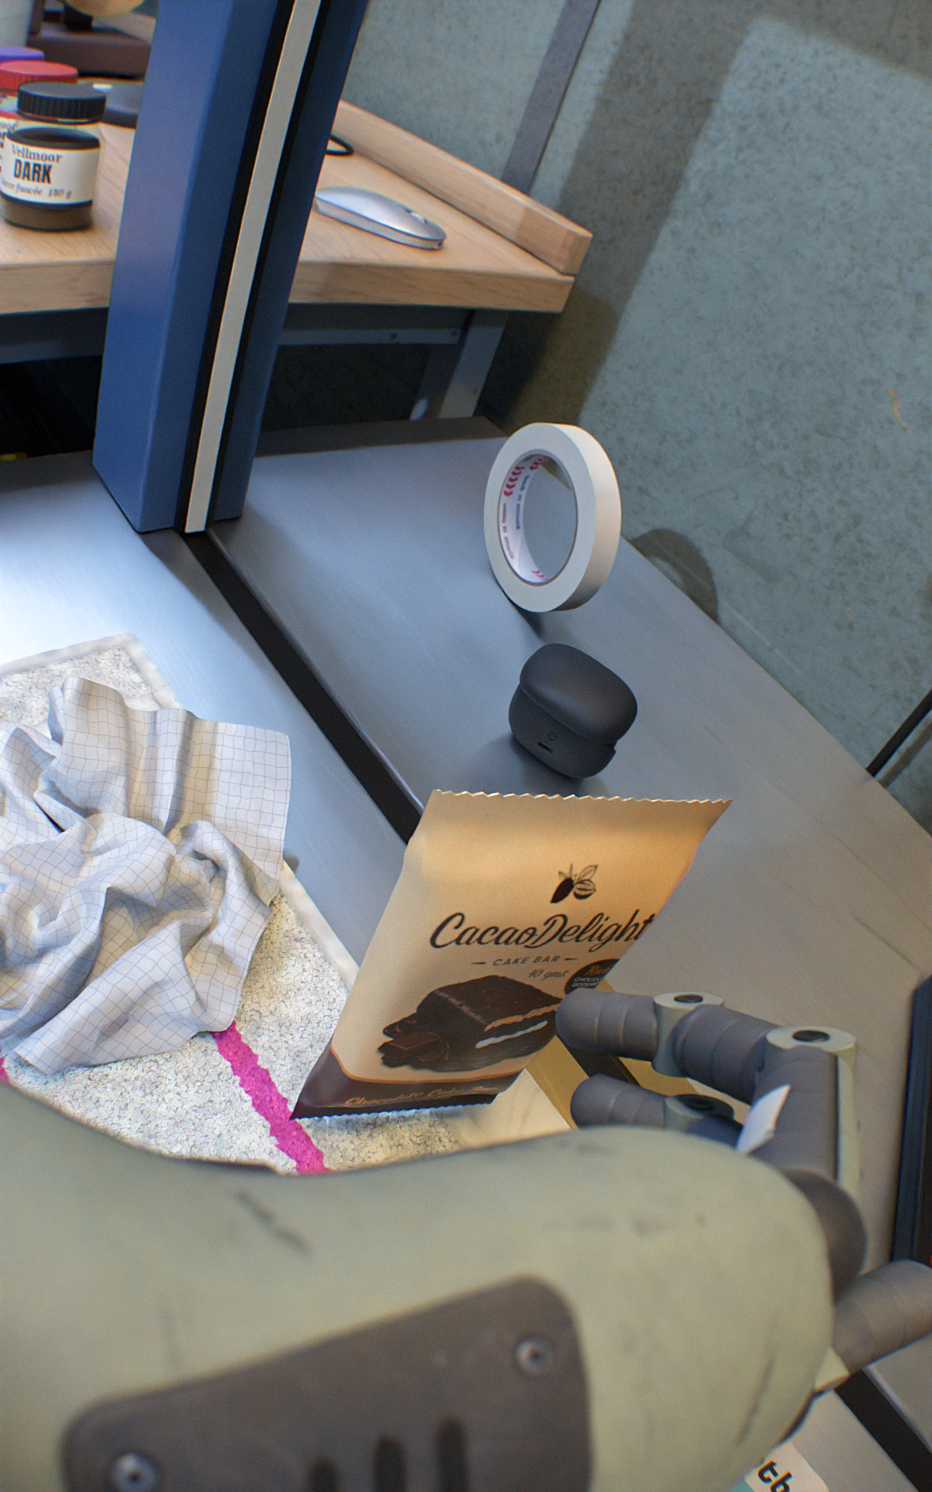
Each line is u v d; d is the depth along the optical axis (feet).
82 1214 0.186
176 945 1.037
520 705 1.554
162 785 1.203
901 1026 1.423
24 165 1.545
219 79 1.144
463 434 2.385
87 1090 0.975
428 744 1.549
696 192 2.177
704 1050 0.558
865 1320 0.435
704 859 1.557
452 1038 0.874
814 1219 0.291
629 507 2.666
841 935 1.528
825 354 2.059
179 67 1.194
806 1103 0.397
